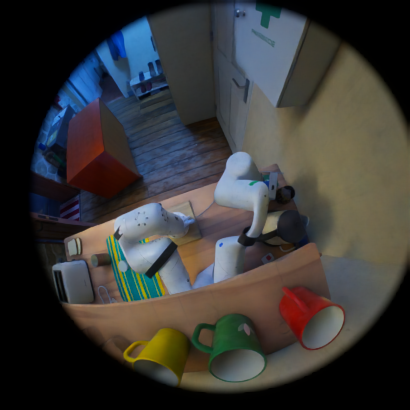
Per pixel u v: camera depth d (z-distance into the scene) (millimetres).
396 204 208
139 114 1932
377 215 273
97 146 901
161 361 113
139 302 214
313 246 244
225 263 343
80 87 1448
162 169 1677
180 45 831
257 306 217
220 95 1326
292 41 195
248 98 793
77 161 871
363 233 332
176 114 1907
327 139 384
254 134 929
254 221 309
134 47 1288
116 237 341
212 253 642
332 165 403
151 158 1717
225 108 1355
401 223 197
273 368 145
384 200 243
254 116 822
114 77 1582
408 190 170
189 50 905
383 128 193
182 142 1775
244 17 258
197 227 656
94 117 996
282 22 176
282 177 740
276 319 208
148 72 1787
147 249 363
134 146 1769
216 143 1771
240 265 352
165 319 206
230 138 1581
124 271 557
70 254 581
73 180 854
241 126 1107
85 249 620
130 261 345
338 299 254
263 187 314
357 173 314
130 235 350
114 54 1184
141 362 122
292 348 179
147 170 1674
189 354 185
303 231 454
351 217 375
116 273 596
